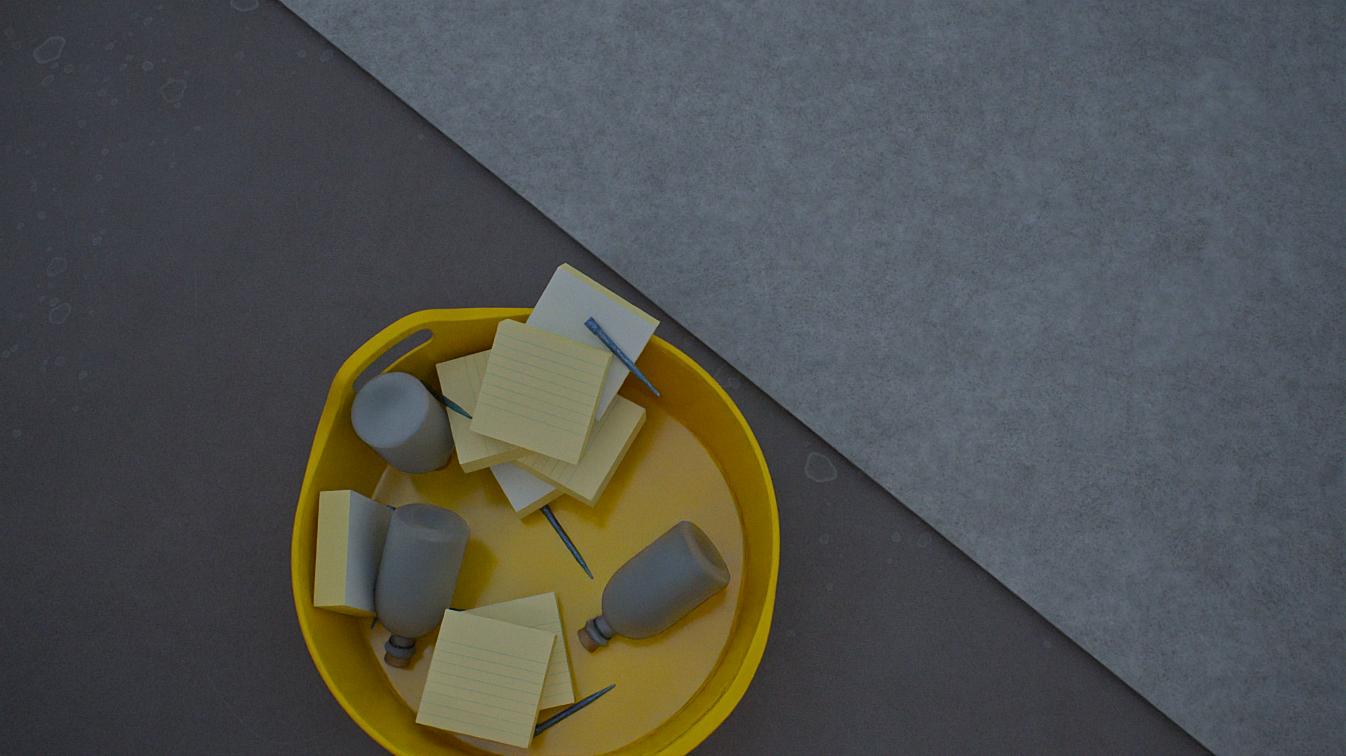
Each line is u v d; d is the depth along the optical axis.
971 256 1.327
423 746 1.108
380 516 1.201
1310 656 1.199
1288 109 1.375
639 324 1.137
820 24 1.413
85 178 1.377
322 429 1.138
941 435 1.268
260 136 1.391
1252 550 1.230
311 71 1.414
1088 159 1.359
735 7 1.421
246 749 1.194
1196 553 1.230
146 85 1.411
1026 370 1.288
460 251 1.347
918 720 1.196
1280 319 1.302
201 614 1.233
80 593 1.240
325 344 1.316
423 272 1.340
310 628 1.094
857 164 1.360
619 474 1.254
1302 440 1.263
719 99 1.386
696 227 1.340
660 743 1.072
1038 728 1.192
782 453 1.276
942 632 1.220
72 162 1.383
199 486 1.272
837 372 1.290
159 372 1.309
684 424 1.267
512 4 1.425
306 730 1.199
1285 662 1.197
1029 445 1.264
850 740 1.191
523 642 1.145
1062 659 1.211
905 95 1.385
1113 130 1.369
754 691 1.205
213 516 1.262
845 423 1.273
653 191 1.353
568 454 1.135
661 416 1.272
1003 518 1.242
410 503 1.247
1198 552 1.230
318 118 1.397
